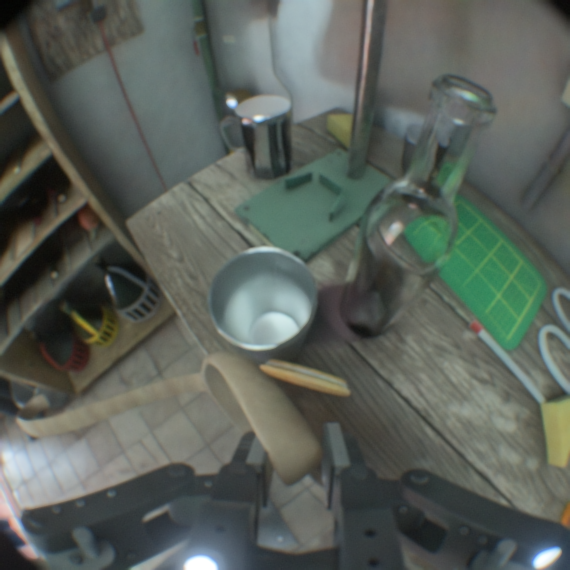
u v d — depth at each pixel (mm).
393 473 226
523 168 314
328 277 340
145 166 931
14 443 842
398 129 484
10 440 845
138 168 914
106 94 611
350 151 367
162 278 350
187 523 57
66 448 900
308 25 427
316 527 780
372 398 268
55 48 349
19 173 368
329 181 382
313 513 814
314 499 845
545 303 301
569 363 250
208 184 435
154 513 791
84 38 397
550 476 177
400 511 55
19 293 631
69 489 783
